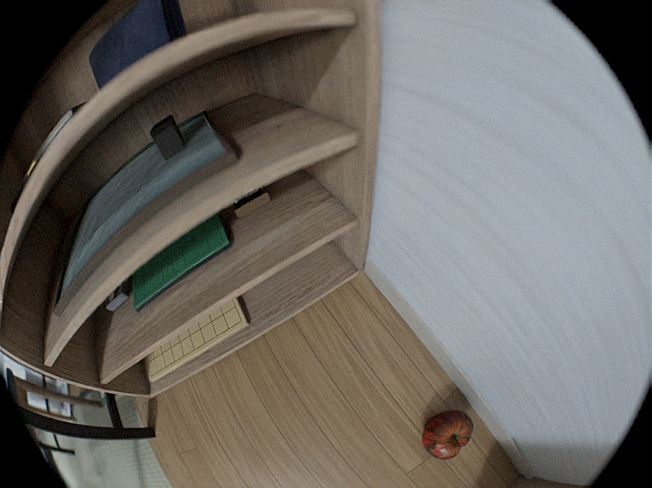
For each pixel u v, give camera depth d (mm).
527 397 160
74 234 178
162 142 191
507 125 87
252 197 342
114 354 220
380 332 412
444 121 132
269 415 341
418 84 126
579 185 57
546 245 103
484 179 132
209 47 67
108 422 271
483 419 275
